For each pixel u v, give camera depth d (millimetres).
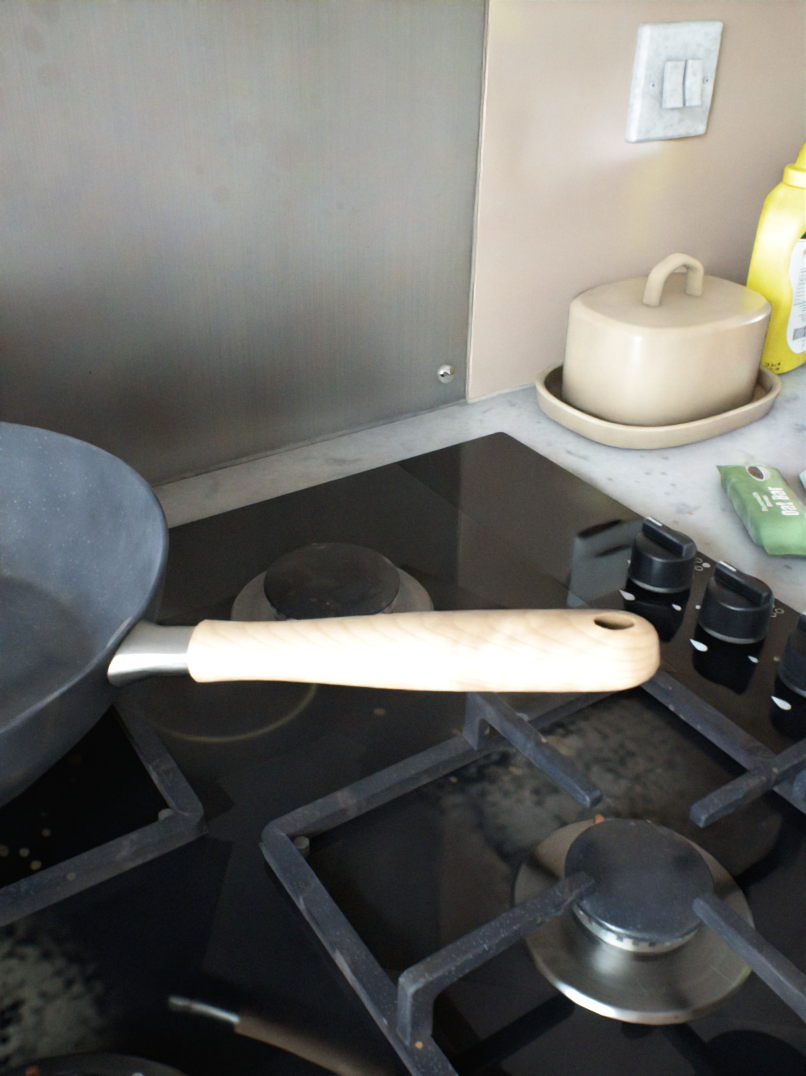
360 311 741
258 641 354
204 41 593
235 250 665
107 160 594
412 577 602
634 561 595
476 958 345
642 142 814
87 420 661
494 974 382
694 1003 370
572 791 412
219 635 361
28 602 500
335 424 776
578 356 787
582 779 411
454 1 670
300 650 347
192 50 592
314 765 474
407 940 394
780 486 682
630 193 832
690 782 468
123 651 369
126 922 399
